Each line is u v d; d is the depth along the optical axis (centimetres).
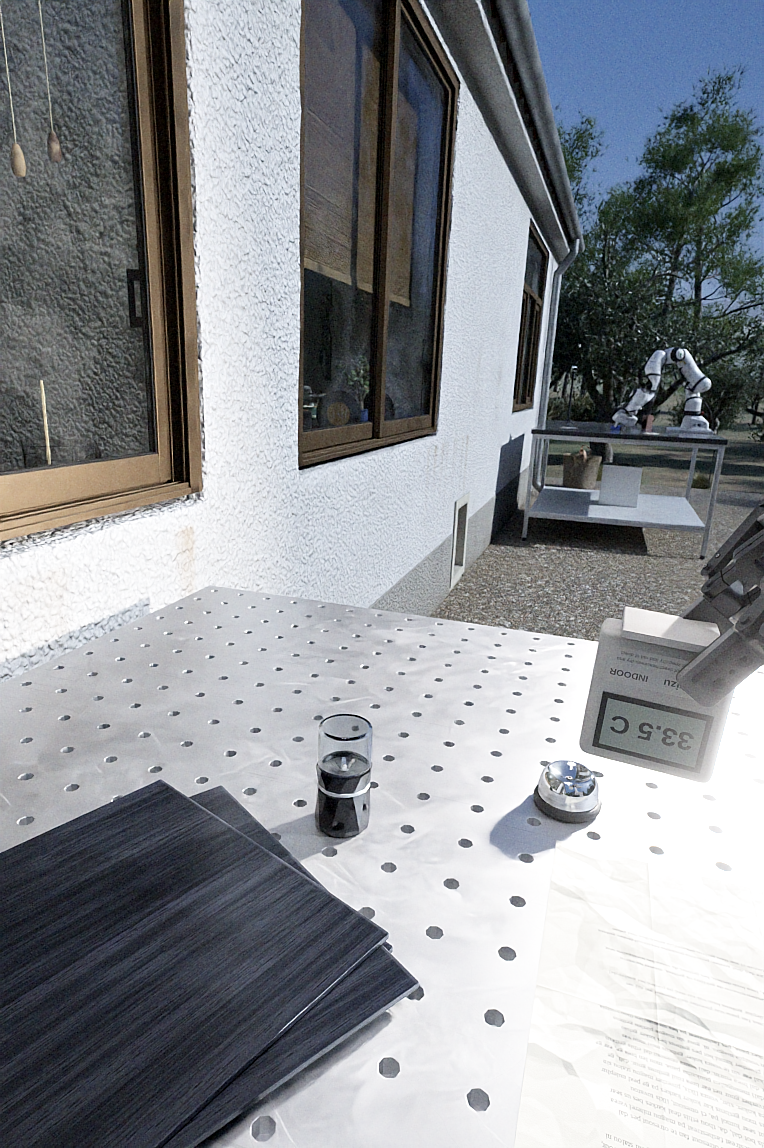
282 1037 40.1
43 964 43.7
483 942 48.7
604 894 53.7
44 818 59.8
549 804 62.8
